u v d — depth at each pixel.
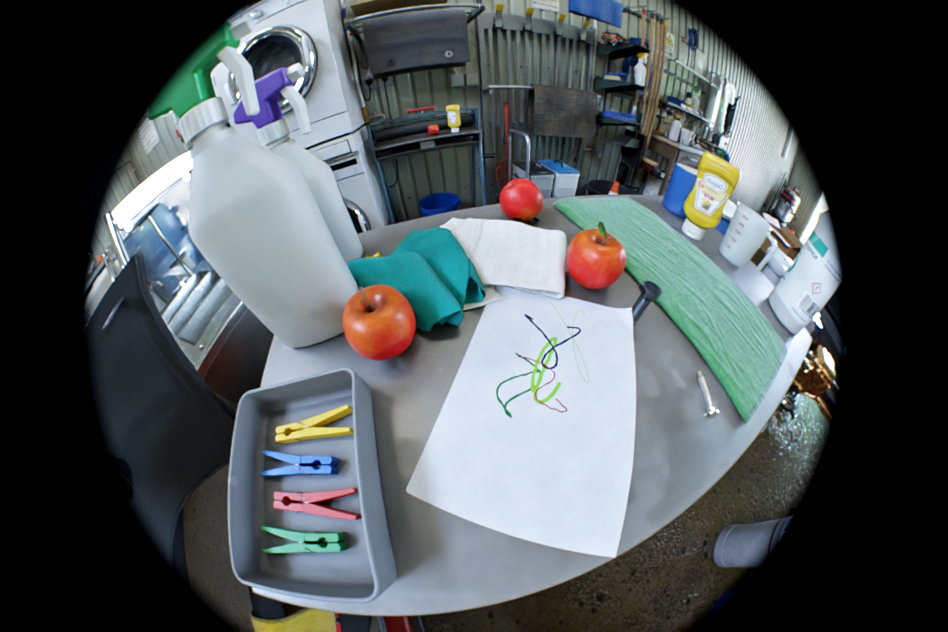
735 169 0.171
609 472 0.128
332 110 0.751
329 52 0.541
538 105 1.125
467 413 0.165
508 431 0.155
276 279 0.150
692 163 1.334
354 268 0.232
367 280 0.226
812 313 0.112
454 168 1.587
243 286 0.142
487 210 0.355
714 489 0.583
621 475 0.125
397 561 0.106
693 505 0.578
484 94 1.150
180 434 0.192
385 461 0.148
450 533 0.117
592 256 0.192
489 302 0.228
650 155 1.675
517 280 0.230
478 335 0.207
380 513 0.115
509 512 0.122
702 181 0.228
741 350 0.156
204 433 0.219
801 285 0.123
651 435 0.138
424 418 0.166
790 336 0.152
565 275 0.248
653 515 0.103
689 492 0.105
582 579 0.523
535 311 0.219
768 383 0.126
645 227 0.300
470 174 1.657
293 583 0.078
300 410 0.170
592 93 1.079
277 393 0.158
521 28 0.806
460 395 0.174
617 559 0.541
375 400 0.177
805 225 1.687
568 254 0.221
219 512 0.641
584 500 0.120
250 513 0.106
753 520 0.389
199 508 0.619
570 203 0.336
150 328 0.113
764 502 0.410
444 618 0.479
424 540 0.115
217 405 0.198
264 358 0.667
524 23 0.777
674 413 0.144
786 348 0.140
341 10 0.562
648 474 0.121
